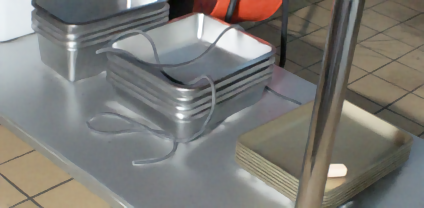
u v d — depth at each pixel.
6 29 1.940
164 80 1.595
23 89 1.777
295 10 3.031
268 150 1.587
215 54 1.861
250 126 1.745
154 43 1.812
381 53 2.782
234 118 1.767
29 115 1.687
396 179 1.628
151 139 1.658
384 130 1.687
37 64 1.884
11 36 1.964
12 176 1.941
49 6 1.847
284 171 1.487
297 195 1.167
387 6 3.170
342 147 1.627
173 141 1.637
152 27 1.803
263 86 1.779
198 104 1.613
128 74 1.688
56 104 1.737
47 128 1.651
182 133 1.647
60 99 1.757
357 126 1.707
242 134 1.584
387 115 2.404
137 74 1.649
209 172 1.577
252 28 2.845
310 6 3.082
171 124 1.646
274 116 1.794
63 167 1.583
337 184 1.511
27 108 1.710
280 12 2.998
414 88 2.578
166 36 1.836
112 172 1.542
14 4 1.917
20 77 1.822
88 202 1.885
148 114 1.690
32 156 2.022
